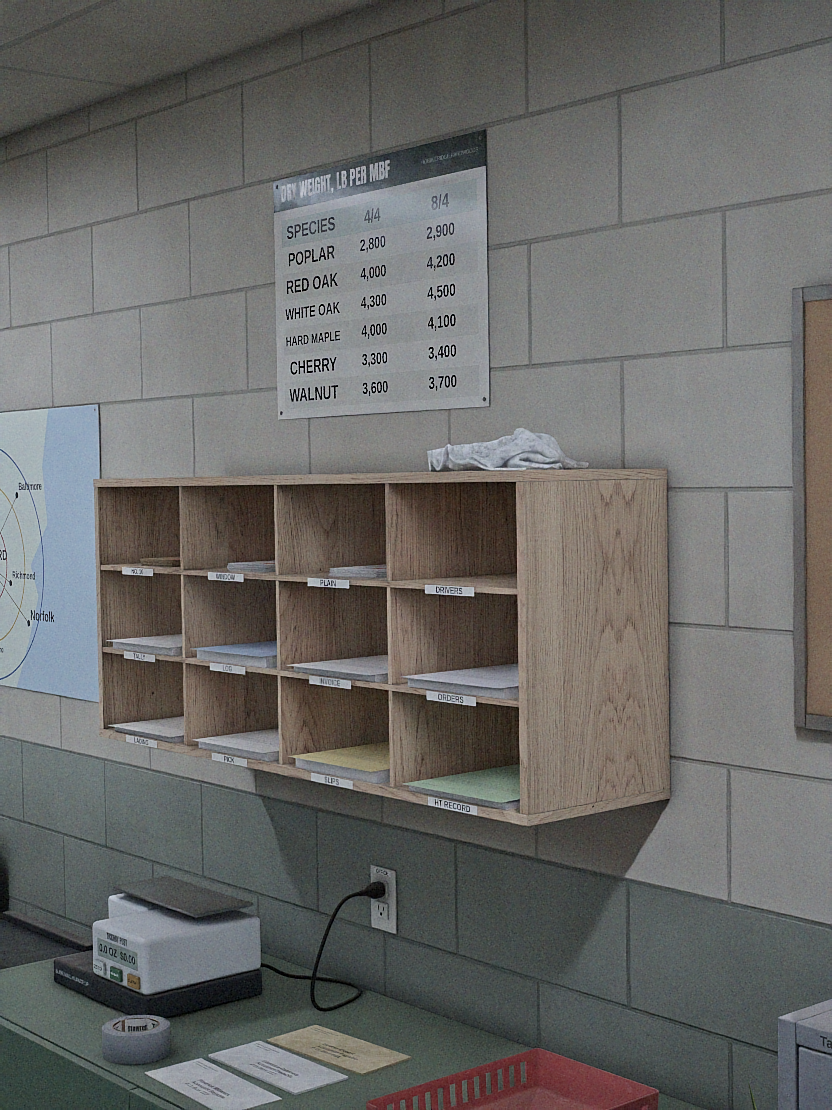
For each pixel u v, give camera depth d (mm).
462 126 2891
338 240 3162
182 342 3588
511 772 2673
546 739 2416
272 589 3192
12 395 4187
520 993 2867
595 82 2651
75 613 3978
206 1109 2589
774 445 2415
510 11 2790
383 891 3117
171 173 3594
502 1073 2604
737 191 2447
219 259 3469
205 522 3094
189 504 3071
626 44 2599
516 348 2811
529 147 2769
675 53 2526
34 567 4124
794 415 2357
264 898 3438
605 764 2494
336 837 3245
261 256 3356
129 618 3334
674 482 2561
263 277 3354
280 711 2851
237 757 2948
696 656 2541
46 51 3354
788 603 2408
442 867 3009
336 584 2711
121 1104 2702
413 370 3012
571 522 2437
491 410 2864
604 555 2483
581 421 2704
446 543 2686
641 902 2647
